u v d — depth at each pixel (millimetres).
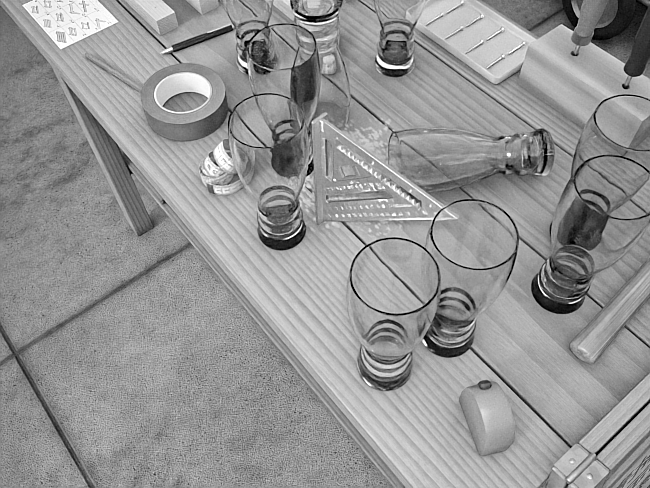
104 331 1595
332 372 714
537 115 918
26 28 1058
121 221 1779
